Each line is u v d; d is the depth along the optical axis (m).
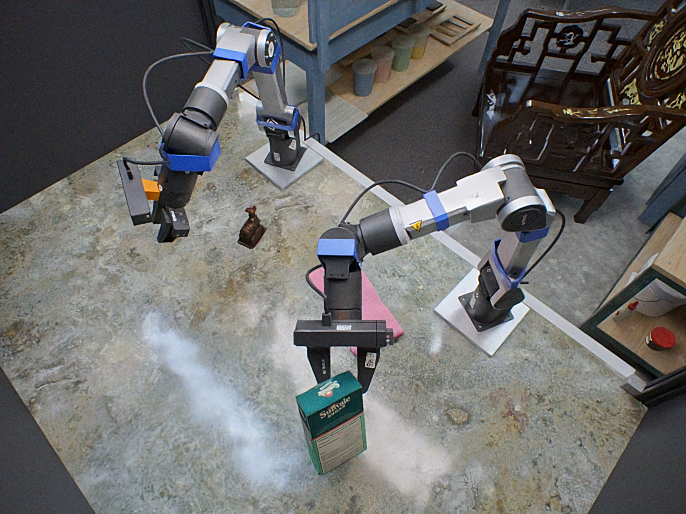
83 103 1.077
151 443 0.819
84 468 0.795
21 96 0.969
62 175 1.150
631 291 1.510
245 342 0.927
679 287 1.376
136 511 0.761
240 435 0.830
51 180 1.136
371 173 2.365
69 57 0.992
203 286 0.996
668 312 1.778
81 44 0.993
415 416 0.854
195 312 0.962
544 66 2.896
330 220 1.102
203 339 0.929
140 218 0.691
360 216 1.110
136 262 1.026
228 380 0.884
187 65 1.222
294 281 1.007
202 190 1.146
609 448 0.830
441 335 0.944
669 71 1.801
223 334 0.936
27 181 1.092
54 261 1.024
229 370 0.895
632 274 1.816
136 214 0.683
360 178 1.182
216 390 0.873
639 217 2.220
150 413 0.848
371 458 0.813
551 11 2.103
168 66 1.182
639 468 0.726
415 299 0.989
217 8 1.834
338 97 2.229
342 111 2.174
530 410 0.864
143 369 0.893
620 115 1.657
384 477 0.796
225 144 1.236
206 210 1.111
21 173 1.070
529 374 0.902
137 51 1.096
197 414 0.848
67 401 0.857
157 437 0.825
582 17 2.060
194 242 1.059
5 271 1.007
